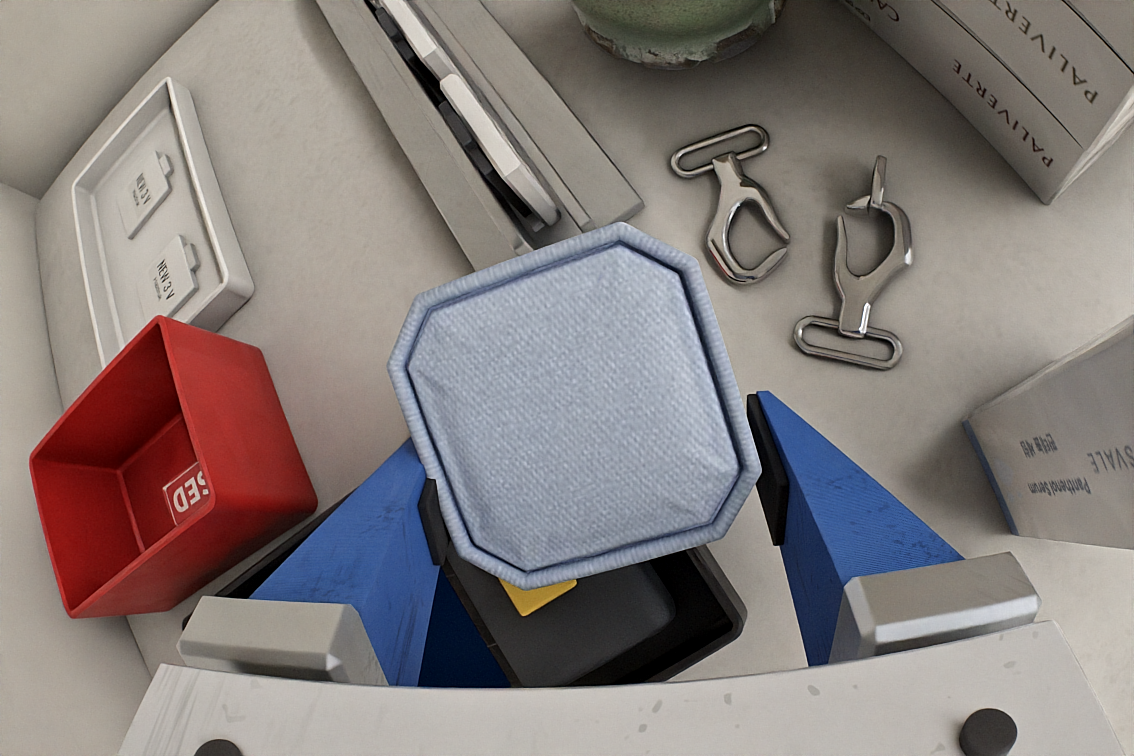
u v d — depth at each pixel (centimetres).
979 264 21.1
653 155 24.5
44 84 30.3
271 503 22.7
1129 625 17.7
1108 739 5.1
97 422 24.4
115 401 24.1
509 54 26.1
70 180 34.4
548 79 26.1
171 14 33.1
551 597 20.0
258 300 28.0
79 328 31.5
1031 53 15.7
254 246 28.6
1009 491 18.2
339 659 8.0
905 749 5.7
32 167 34.3
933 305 21.3
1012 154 20.5
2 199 32.7
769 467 12.9
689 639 21.2
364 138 27.9
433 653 20.8
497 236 24.8
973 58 18.7
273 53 30.7
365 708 6.7
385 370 25.8
